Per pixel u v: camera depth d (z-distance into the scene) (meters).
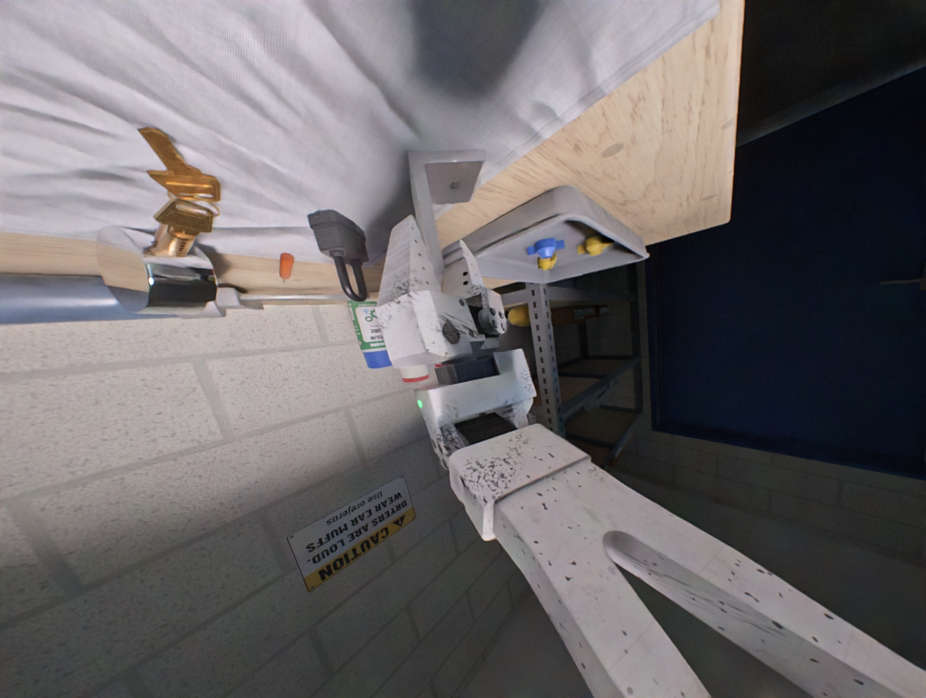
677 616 0.983
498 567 0.964
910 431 1.068
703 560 0.062
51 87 0.077
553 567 0.061
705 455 1.492
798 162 1.086
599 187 0.175
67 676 0.327
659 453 1.672
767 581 0.057
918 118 0.891
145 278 0.149
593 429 1.230
